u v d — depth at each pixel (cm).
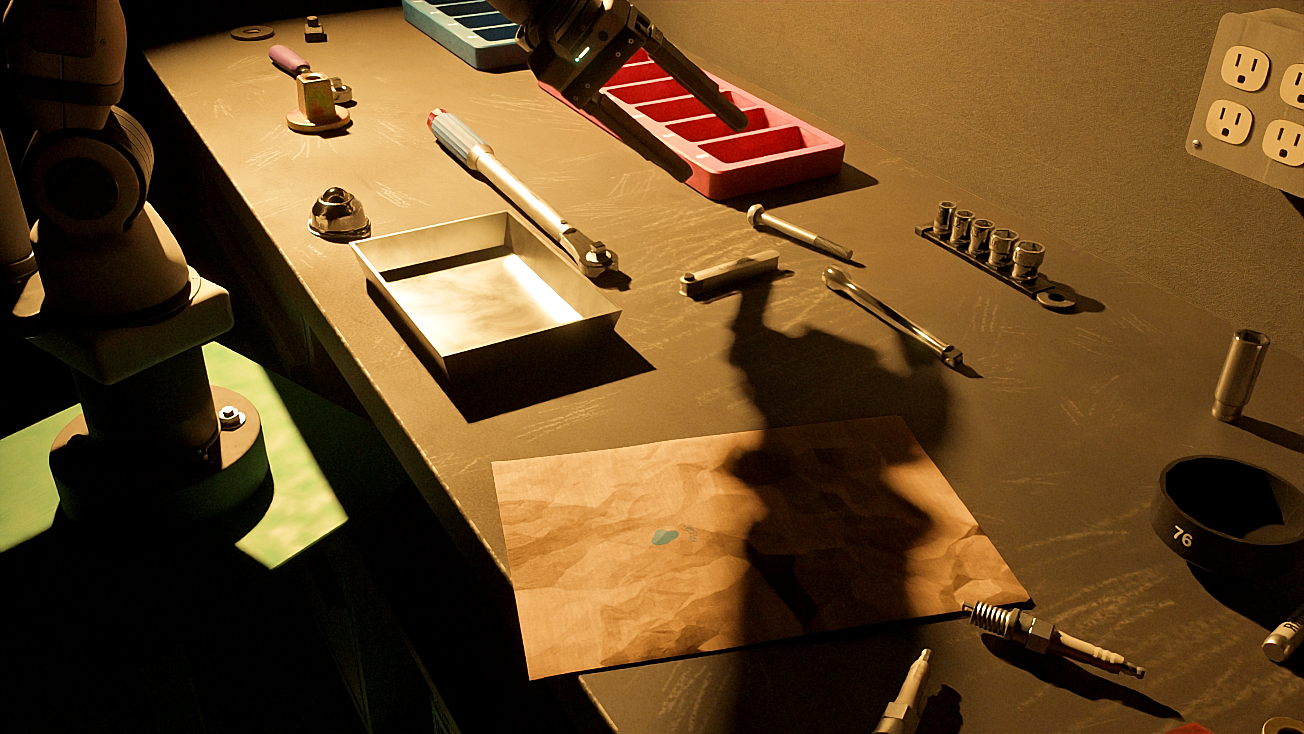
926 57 115.1
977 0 107.5
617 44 87.1
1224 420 78.6
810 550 66.0
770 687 57.5
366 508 98.2
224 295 92.3
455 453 73.5
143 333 87.3
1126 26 94.4
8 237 90.0
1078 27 98.5
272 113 125.6
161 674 108.7
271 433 107.1
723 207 107.2
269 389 113.4
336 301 90.1
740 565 64.8
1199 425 78.3
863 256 99.1
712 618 61.3
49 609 87.0
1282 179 80.5
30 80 78.7
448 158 115.8
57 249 84.1
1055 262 99.0
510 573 64.1
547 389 80.1
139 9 487.5
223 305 92.4
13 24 77.3
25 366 247.7
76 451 95.7
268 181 109.8
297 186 108.9
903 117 120.2
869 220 105.5
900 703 54.7
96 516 92.9
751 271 94.9
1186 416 79.2
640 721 55.4
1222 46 81.9
